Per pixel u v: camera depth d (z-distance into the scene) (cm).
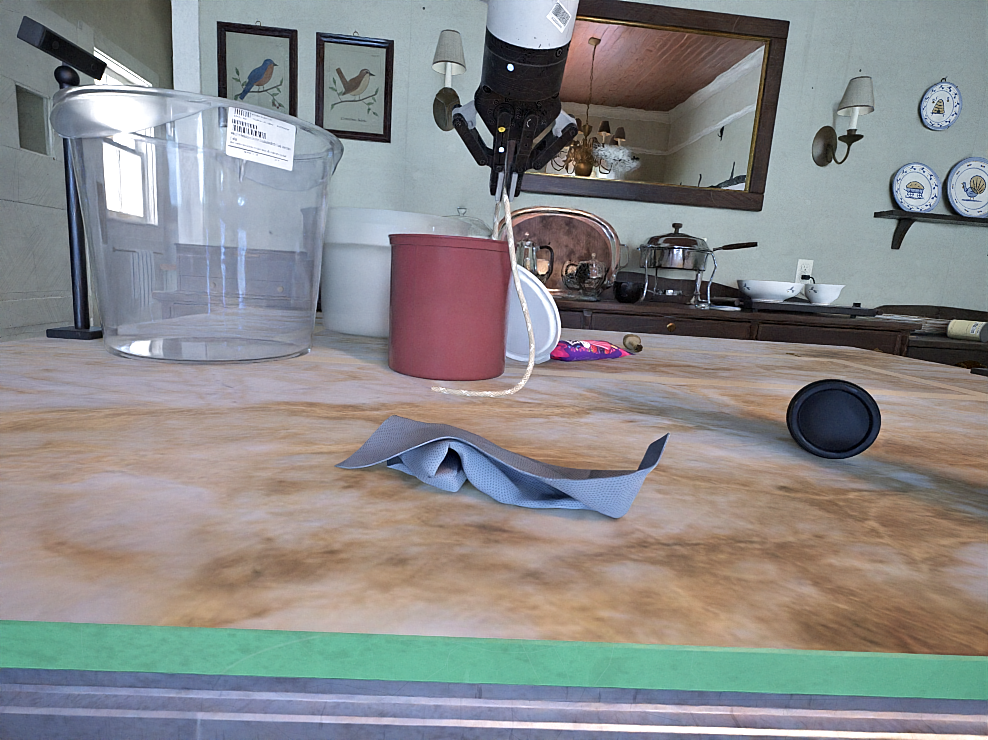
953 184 234.8
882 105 229.1
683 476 37.4
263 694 21.5
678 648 19.7
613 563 25.1
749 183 227.5
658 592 23.0
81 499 27.8
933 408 68.6
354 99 210.6
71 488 29.0
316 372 64.6
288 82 207.5
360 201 217.9
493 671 19.6
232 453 35.9
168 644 18.9
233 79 205.7
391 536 26.2
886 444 49.6
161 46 376.2
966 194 236.4
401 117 213.7
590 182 221.1
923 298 246.1
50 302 257.1
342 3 204.9
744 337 187.5
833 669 20.1
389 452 34.6
